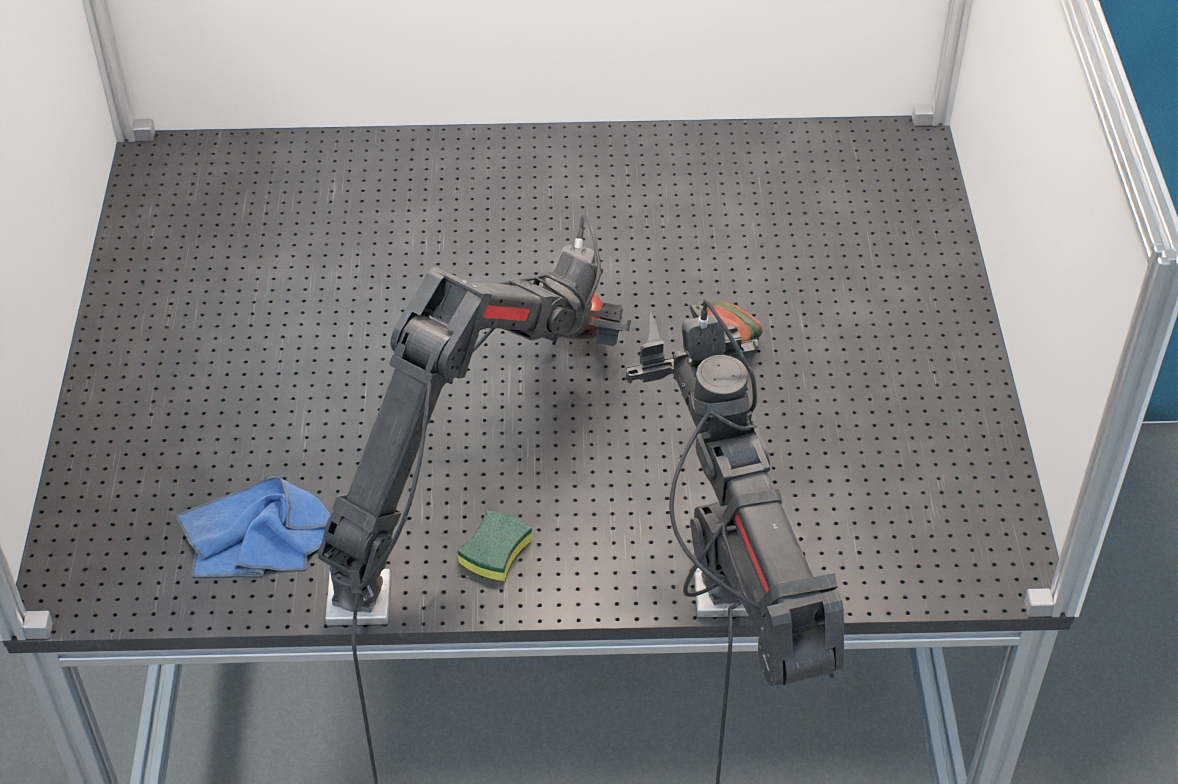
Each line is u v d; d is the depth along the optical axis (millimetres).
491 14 2953
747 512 2179
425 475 2588
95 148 2944
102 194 2983
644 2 2942
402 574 2470
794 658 2122
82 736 2590
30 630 2388
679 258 2887
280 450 2622
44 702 2525
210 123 3102
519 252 2906
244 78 3035
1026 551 2489
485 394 2697
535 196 2989
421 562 2484
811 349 2750
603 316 2674
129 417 2667
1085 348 2336
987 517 2529
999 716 2604
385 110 3090
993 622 2417
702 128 3104
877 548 2494
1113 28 3118
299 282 2856
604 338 2688
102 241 2923
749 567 2255
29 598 2448
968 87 2959
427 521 2532
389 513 2351
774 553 2142
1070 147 2384
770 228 2933
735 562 2193
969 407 2668
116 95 3026
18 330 2500
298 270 2875
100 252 2906
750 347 2368
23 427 2514
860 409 2667
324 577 2468
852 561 2480
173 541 2511
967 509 2539
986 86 2836
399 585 2458
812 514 2535
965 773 3039
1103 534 2287
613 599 2440
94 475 2593
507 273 2866
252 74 3029
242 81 3039
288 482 2557
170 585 2461
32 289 2572
